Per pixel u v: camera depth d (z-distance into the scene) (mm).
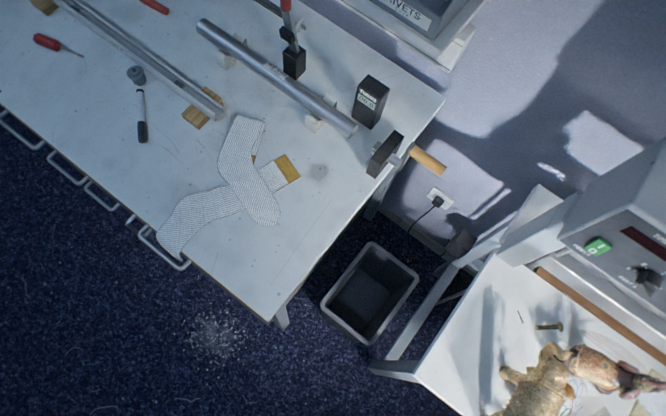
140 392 1612
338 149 977
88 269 1743
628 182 588
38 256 1747
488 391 870
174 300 1726
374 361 1632
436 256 1818
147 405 1600
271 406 1625
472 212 1424
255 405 1623
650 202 545
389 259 1493
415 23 683
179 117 978
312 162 963
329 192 942
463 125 1116
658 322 832
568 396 749
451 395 864
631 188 566
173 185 926
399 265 1477
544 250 819
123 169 930
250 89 1012
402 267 1476
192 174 936
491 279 944
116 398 1601
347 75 1041
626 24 680
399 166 912
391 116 1012
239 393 1632
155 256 1776
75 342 1653
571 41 757
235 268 878
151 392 1615
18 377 1603
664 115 755
